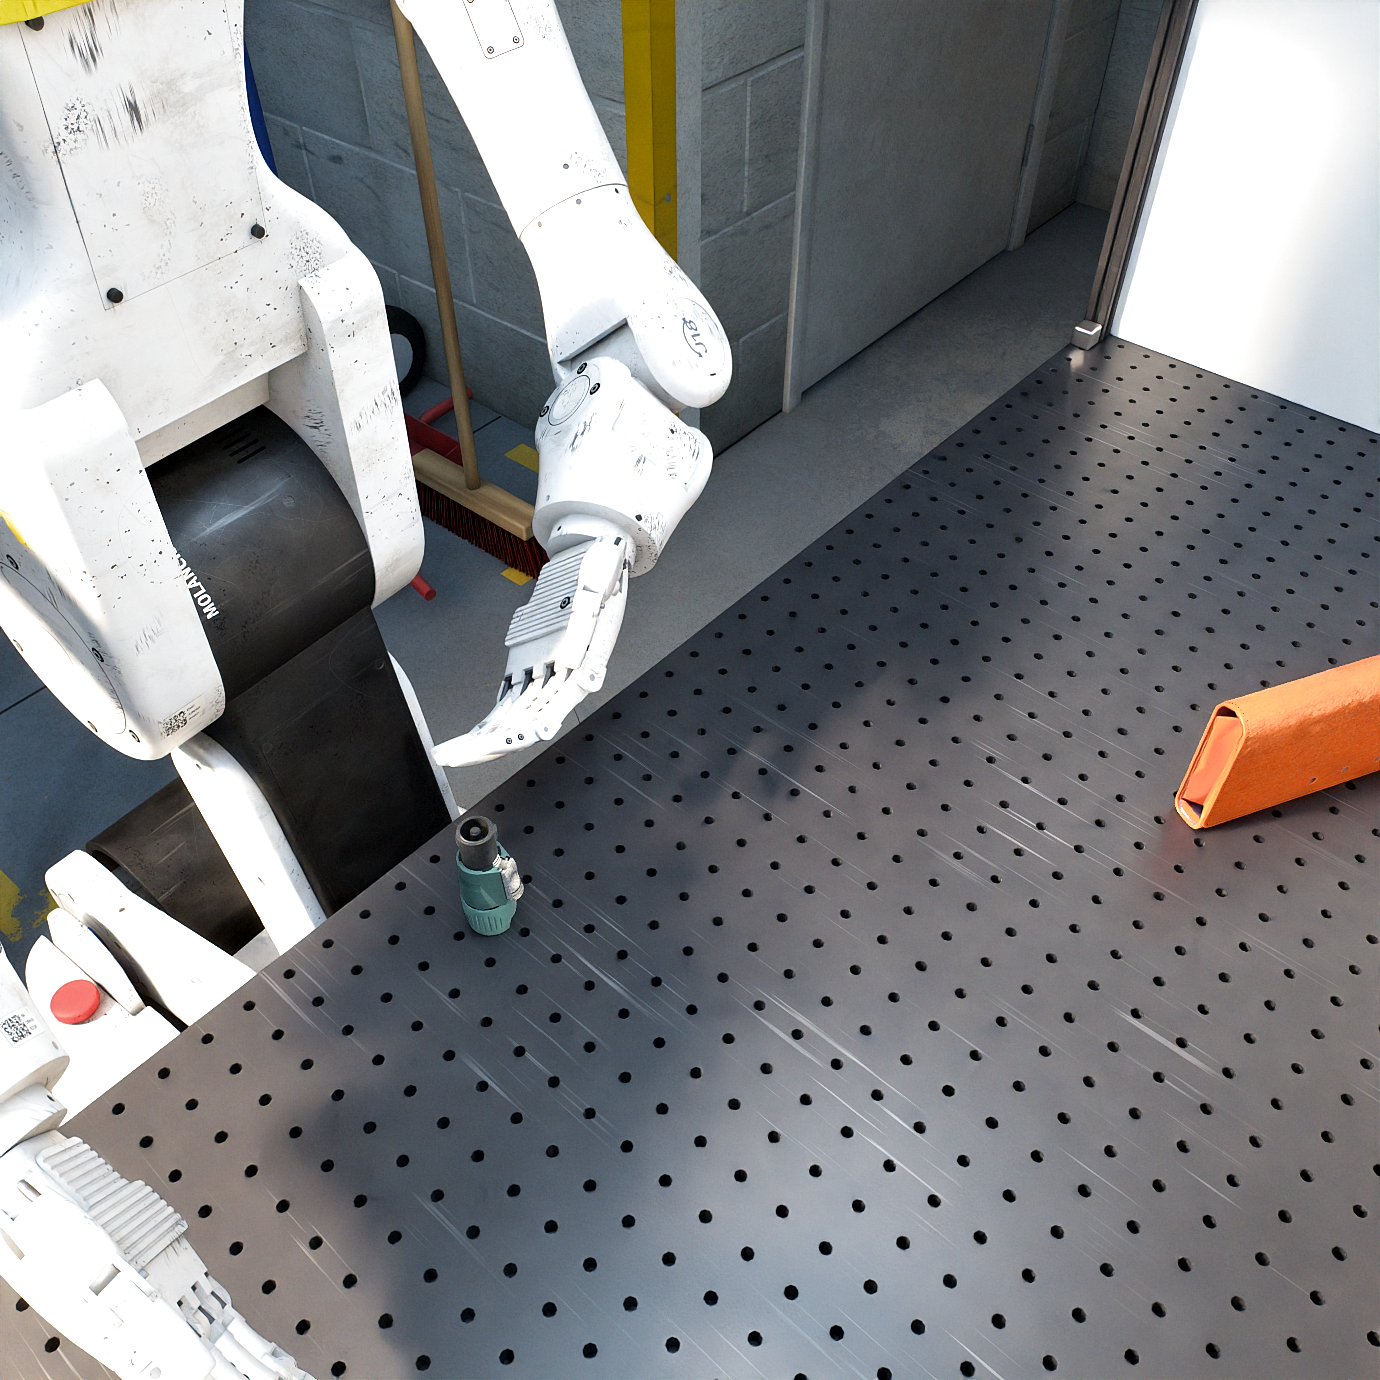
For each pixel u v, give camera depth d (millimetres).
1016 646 832
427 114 2087
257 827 730
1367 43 867
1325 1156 585
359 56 2124
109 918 1066
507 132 773
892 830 722
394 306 2386
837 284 2401
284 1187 575
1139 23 2796
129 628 586
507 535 2070
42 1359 524
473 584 2086
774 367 2358
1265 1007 640
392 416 663
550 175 773
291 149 2403
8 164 470
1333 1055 621
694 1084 611
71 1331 416
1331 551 903
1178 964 659
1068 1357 524
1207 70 946
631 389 753
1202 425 1018
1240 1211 567
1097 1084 611
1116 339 1115
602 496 724
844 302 2454
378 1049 625
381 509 690
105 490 540
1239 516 932
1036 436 1007
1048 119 2753
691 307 800
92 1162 470
